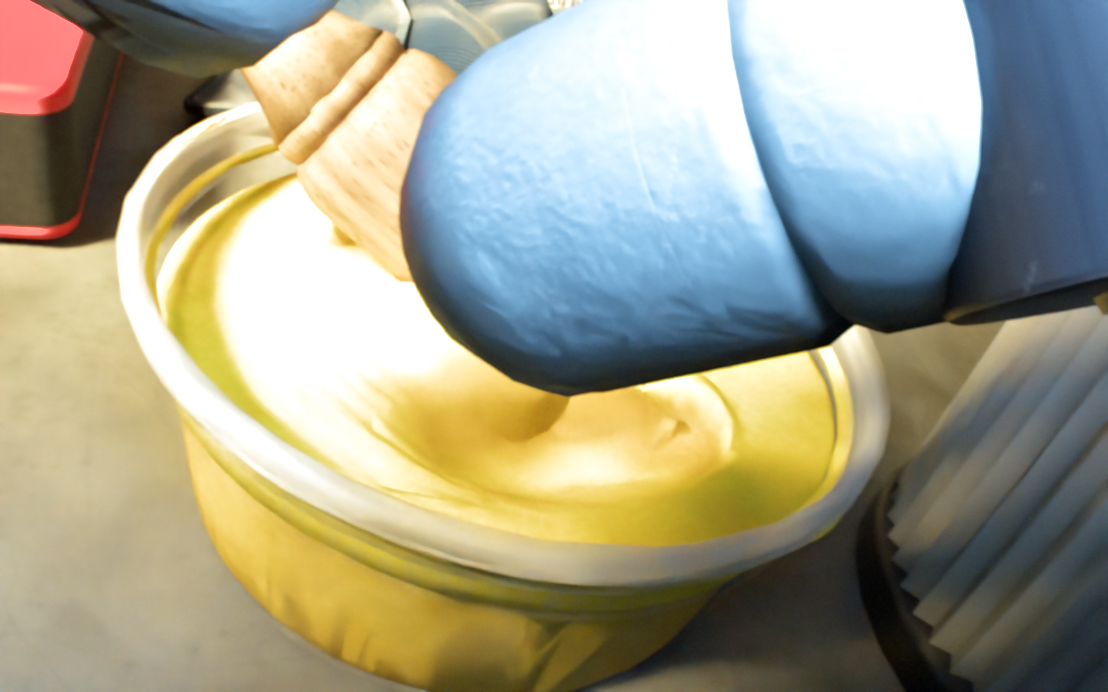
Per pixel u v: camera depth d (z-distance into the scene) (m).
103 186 0.202
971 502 0.142
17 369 0.151
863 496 0.189
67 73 0.163
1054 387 0.128
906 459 0.204
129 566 0.128
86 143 0.185
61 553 0.126
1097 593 0.121
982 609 0.139
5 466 0.135
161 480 0.142
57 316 0.164
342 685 0.123
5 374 0.149
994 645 0.136
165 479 0.142
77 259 0.179
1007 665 0.133
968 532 0.144
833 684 0.146
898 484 0.178
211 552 0.134
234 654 0.122
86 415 0.148
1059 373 0.131
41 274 0.172
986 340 0.266
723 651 0.146
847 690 0.146
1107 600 0.121
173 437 0.149
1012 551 0.132
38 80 0.157
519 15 0.277
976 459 0.144
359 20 0.256
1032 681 0.131
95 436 0.145
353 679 0.124
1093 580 0.120
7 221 0.171
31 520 0.129
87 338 0.162
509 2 0.287
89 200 0.196
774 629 0.153
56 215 0.174
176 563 0.130
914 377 0.236
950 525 0.145
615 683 0.135
